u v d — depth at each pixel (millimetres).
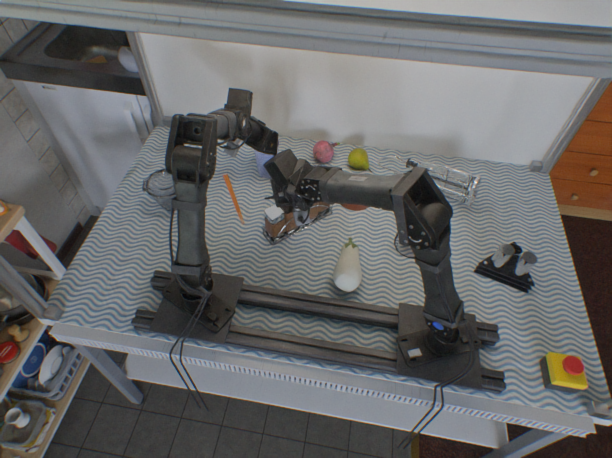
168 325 1018
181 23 397
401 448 1605
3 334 1342
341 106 1389
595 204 2234
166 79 1428
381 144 1481
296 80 1343
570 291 1141
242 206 1318
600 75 363
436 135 1413
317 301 1072
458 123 1363
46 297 1390
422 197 770
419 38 365
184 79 1415
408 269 1179
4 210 1174
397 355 978
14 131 1712
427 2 1101
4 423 1465
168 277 1111
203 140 835
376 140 1471
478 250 1222
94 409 1682
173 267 929
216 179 1389
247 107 1093
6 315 1315
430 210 742
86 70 1548
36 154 1845
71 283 1141
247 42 395
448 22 368
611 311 1972
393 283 1151
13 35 1645
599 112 1837
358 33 370
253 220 1283
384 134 1446
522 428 1655
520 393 974
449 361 970
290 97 1396
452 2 1091
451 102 1309
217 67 1357
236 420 1660
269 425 1649
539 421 941
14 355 1279
